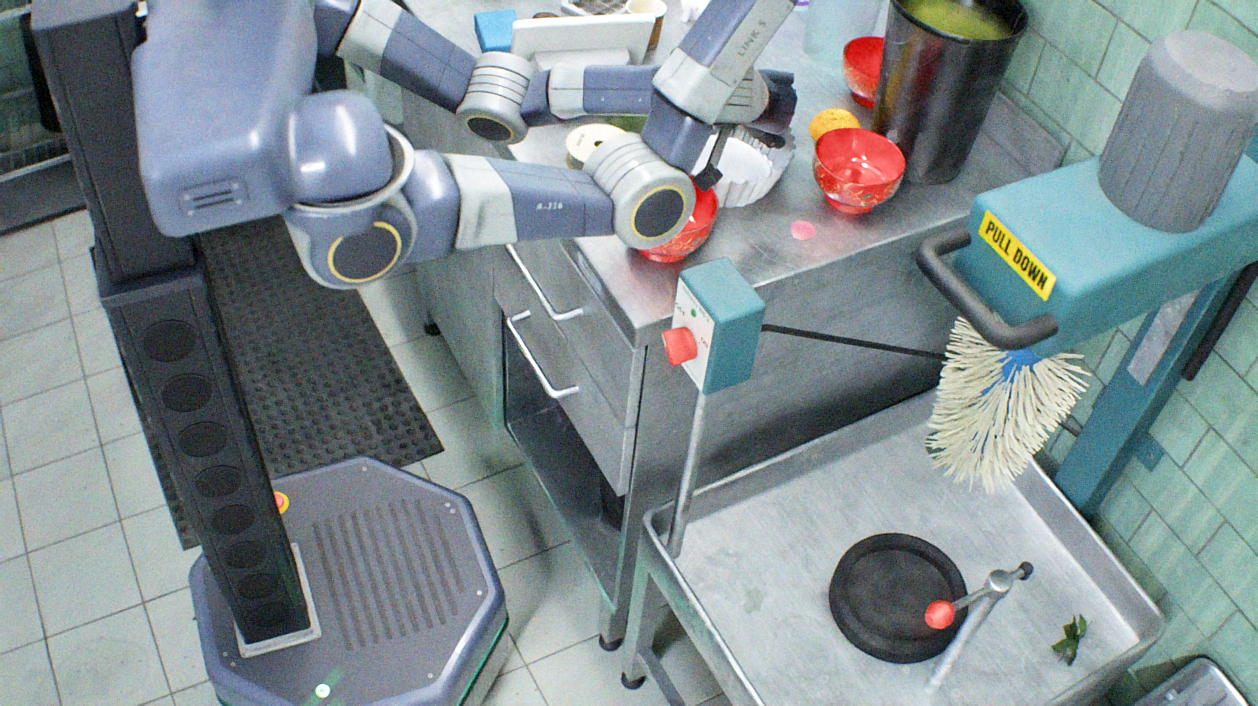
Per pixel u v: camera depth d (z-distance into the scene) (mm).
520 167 1052
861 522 1676
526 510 2185
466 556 1821
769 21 1031
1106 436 1532
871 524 1675
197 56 885
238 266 2561
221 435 1300
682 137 1068
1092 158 1103
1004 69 1406
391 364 2397
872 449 1771
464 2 1777
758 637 1536
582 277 1435
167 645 1921
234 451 1330
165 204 815
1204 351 1345
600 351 1459
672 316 1342
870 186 1419
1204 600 1528
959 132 1465
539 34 1497
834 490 1713
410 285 2565
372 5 1237
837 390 1689
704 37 1039
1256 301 1300
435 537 1840
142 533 2071
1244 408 1367
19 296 2457
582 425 1626
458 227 995
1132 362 1432
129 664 1886
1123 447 1515
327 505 1864
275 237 2633
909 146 1496
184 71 870
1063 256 993
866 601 1570
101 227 1038
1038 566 1641
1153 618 1519
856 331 1591
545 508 2191
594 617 2040
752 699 1399
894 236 1466
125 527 2076
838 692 1486
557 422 2113
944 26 1514
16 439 2188
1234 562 1455
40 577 1981
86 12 880
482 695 1861
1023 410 1208
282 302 2494
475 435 2296
